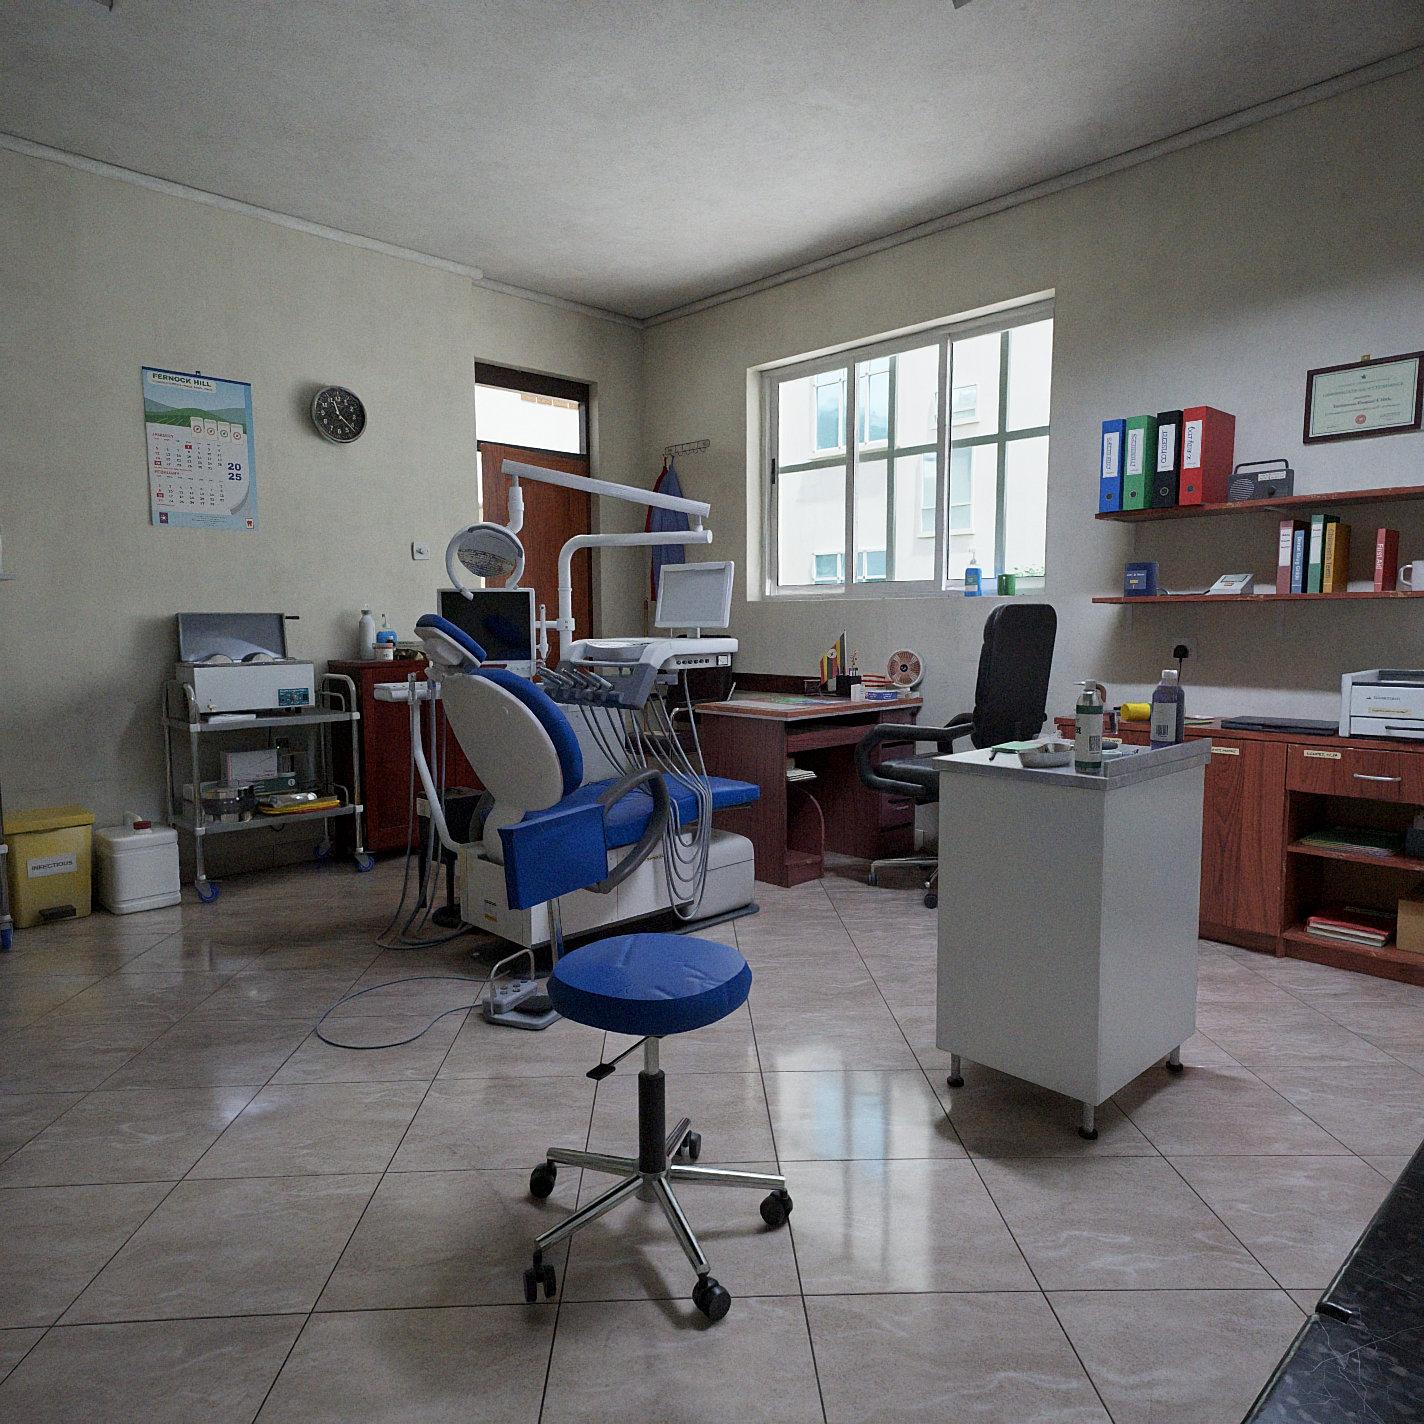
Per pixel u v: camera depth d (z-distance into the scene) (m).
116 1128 2.264
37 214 3.848
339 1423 1.439
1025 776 2.190
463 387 5.107
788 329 5.197
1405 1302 0.383
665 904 3.468
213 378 4.293
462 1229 1.873
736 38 3.100
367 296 4.735
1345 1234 1.864
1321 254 3.477
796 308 5.149
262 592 4.487
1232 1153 2.131
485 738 3.168
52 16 3.026
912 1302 1.672
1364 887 3.488
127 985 3.134
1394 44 3.215
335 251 4.620
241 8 2.966
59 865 3.777
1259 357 3.631
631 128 3.652
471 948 3.400
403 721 4.612
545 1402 1.469
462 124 3.625
